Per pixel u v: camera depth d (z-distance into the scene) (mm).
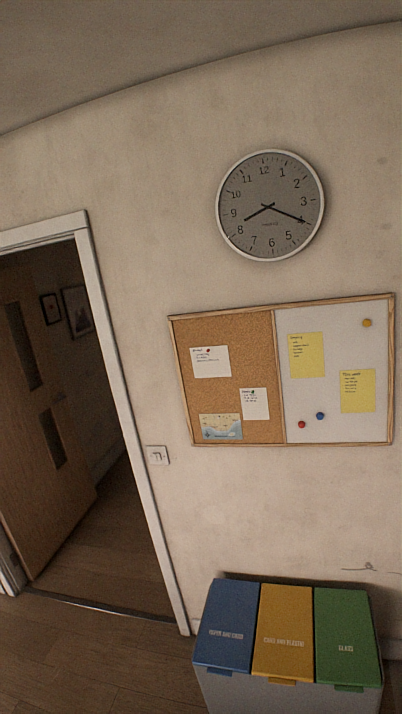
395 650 1301
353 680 909
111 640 1603
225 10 629
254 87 827
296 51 777
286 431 1096
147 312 1098
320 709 985
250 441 1140
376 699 909
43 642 1611
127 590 1889
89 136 964
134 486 2856
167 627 1645
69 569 2079
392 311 901
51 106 913
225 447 1189
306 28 721
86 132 963
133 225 1019
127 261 1060
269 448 1147
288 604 1192
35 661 1511
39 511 2125
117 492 2805
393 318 906
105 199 1014
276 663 999
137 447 1263
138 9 587
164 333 1107
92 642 1599
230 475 1222
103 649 1559
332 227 890
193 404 1148
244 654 1042
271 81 813
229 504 1266
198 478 1261
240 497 1243
